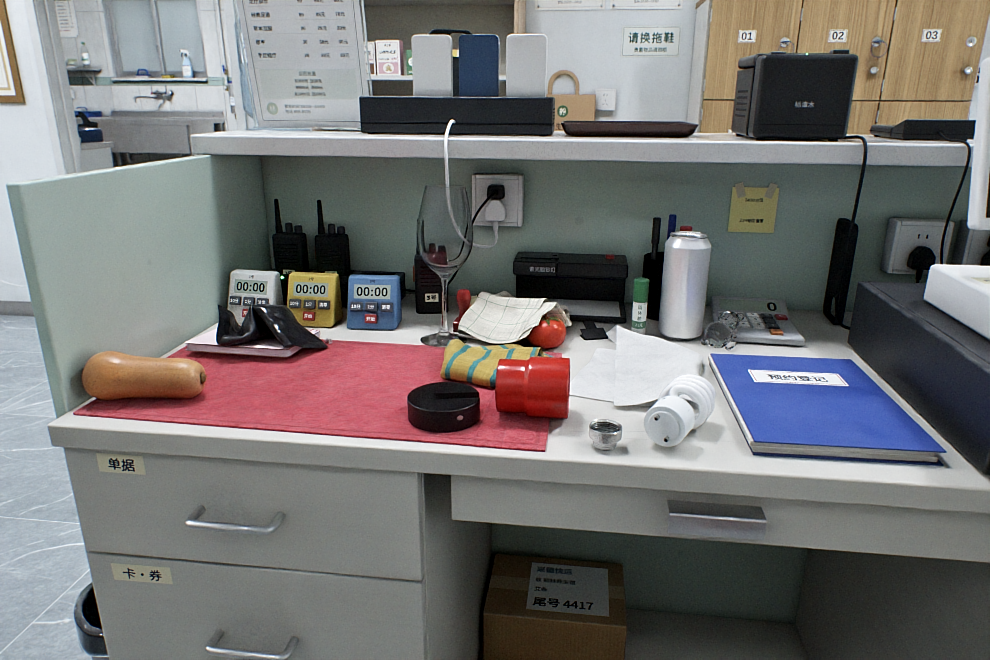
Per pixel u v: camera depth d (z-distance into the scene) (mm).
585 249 1232
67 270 798
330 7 1131
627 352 971
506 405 771
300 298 1109
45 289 767
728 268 1210
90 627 1155
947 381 746
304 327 1107
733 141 987
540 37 1053
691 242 1003
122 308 896
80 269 819
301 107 1215
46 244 765
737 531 708
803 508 719
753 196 1164
